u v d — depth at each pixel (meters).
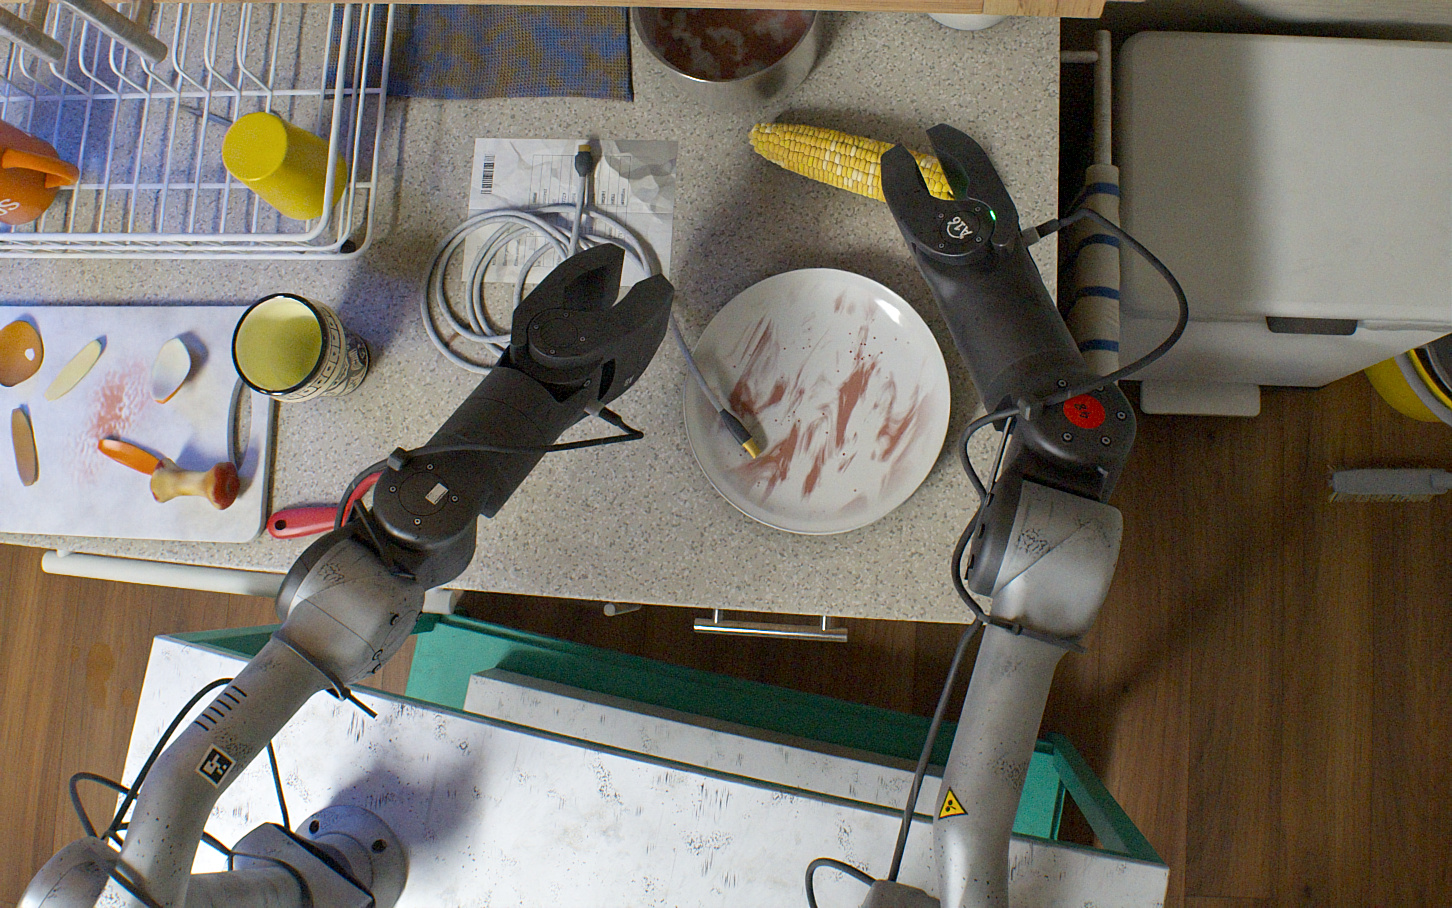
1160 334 1.542
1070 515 0.703
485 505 0.886
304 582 0.791
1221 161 1.394
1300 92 1.404
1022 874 1.076
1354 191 1.375
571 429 1.118
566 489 1.107
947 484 1.082
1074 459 0.731
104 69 1.233
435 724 1.143
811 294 1.103
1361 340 1.511
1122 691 1.888
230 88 1.216
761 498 1.067
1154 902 1.061
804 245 1.137
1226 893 1.811
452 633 1.839
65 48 1.242
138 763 1.154
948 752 1.750
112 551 1.126
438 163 1.182
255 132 1.069
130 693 2.002
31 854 1.956
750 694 1.788
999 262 0.833
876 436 1.077
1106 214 1.224
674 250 1.146
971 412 1.094
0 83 1.240
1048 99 1.148
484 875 1.110
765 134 1.126
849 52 1.173
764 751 1.674
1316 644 1.879
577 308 1.000
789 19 1.179
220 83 1.218
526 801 1.122
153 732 1.160
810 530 1.052
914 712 1.906
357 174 1.186
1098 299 1.206
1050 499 0.711
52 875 0.682
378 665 0.807
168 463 1.104
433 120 1.191
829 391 1.089
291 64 1.216
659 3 0.672
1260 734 1.858
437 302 1.153
